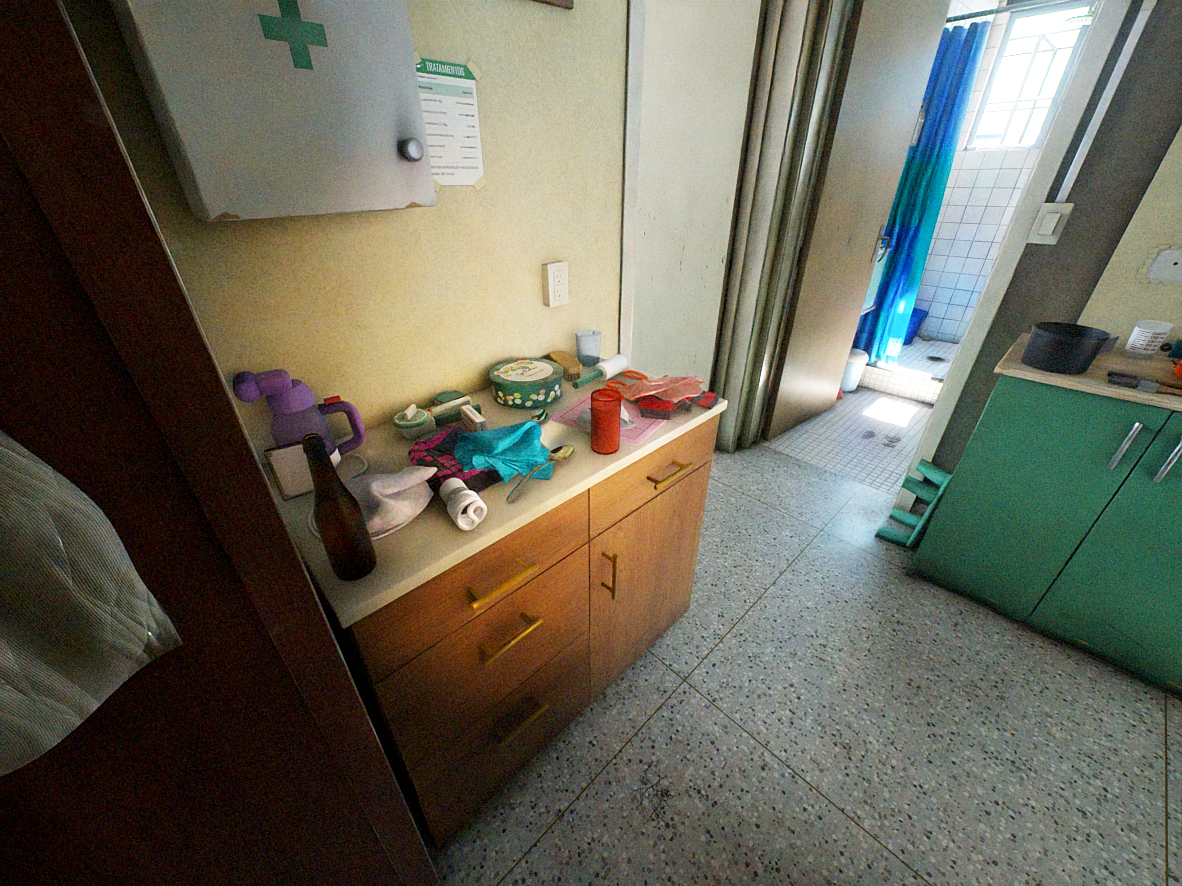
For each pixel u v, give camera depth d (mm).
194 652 487
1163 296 1361
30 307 327
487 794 1091
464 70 958
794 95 1768
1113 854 1056
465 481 861
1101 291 1445
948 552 1631
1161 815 1117
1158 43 1263
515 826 1124
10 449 295
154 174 715
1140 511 1246
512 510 813
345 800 721
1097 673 1429
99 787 471
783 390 2543
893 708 1350
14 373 333
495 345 1258
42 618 328
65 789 451
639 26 1193
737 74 1840
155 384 382
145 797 507
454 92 960
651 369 2706
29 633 327
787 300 2256
